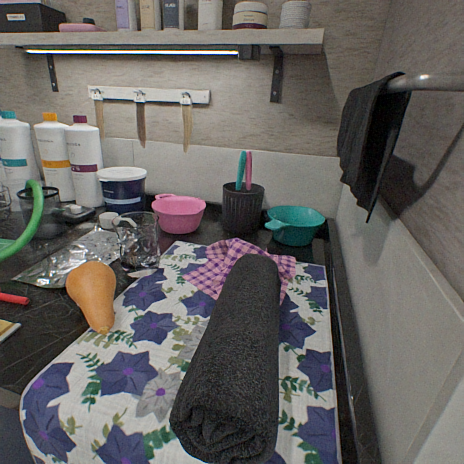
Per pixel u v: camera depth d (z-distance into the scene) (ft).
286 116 2.262
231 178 2.556
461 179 0.689
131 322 1.313
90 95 2.626
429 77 0.650
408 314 0.776
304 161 2.323
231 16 2.109
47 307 1.387
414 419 0.658
